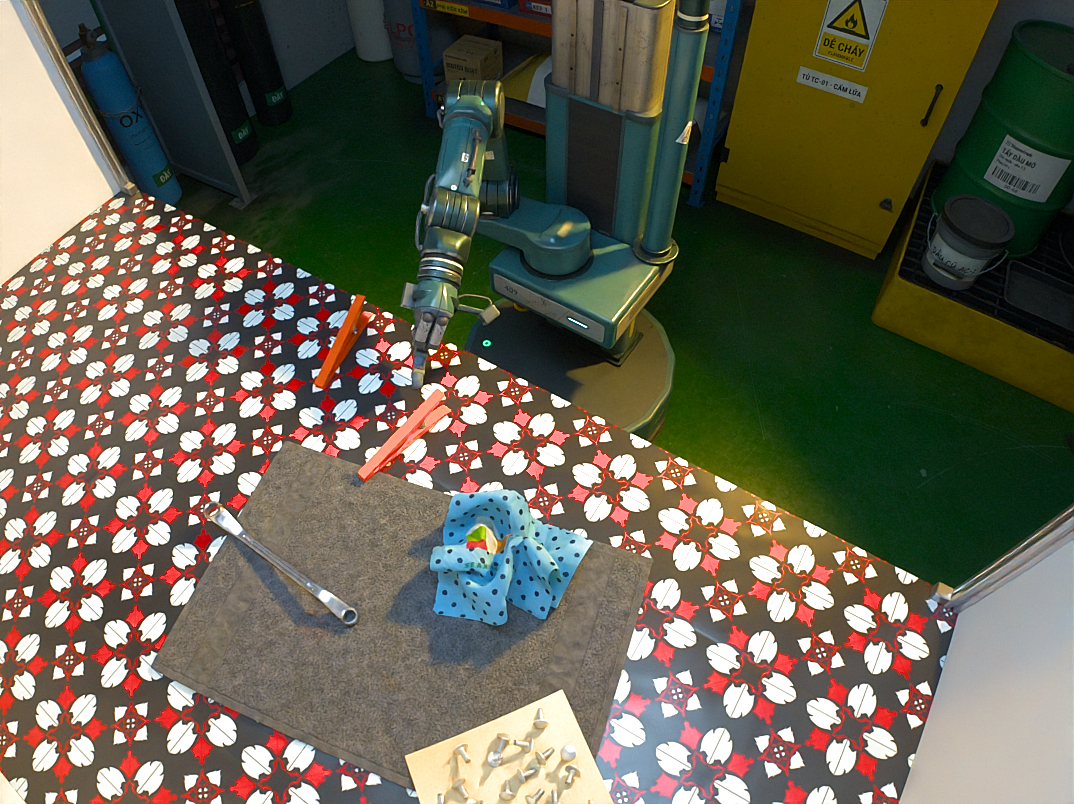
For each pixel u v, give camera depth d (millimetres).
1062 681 459
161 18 1821
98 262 1108
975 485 1669
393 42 2686
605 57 1036
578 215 1241
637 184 1194
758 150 2054
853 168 1919
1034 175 1636
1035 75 1479
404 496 833
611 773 653
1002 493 1652
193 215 2364
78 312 1039
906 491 1667
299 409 916
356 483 844
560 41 1061
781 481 1695
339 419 905
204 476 859
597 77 1069
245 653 723
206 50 2134
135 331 1010
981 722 550
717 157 2474
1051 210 1708
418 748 666
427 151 2529
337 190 2409
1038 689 487
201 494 843
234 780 650
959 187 1845
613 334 1219
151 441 891
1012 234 1640
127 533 813
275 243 2254
